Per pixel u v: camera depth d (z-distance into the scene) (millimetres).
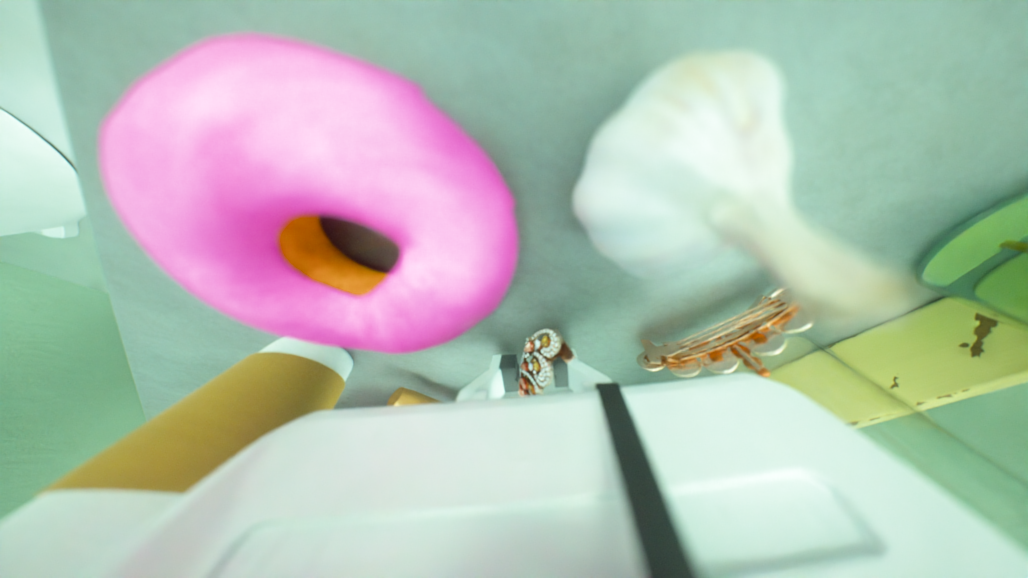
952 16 58
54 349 249
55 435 219
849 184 87
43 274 277
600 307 123
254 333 122
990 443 114
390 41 57
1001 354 112
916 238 106
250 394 89
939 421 128
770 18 57
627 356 154
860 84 67
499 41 58
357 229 88
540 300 117
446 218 52
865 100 70
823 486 51
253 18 52
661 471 57
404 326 72
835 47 61
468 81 63
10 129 165
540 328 131
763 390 79
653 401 79
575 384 118
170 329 116
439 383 163
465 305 66
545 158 77
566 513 51
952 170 85
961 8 57
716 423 68
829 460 55
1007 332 114
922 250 111
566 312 124
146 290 100
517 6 54
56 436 219
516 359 131
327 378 114
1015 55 64
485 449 67
